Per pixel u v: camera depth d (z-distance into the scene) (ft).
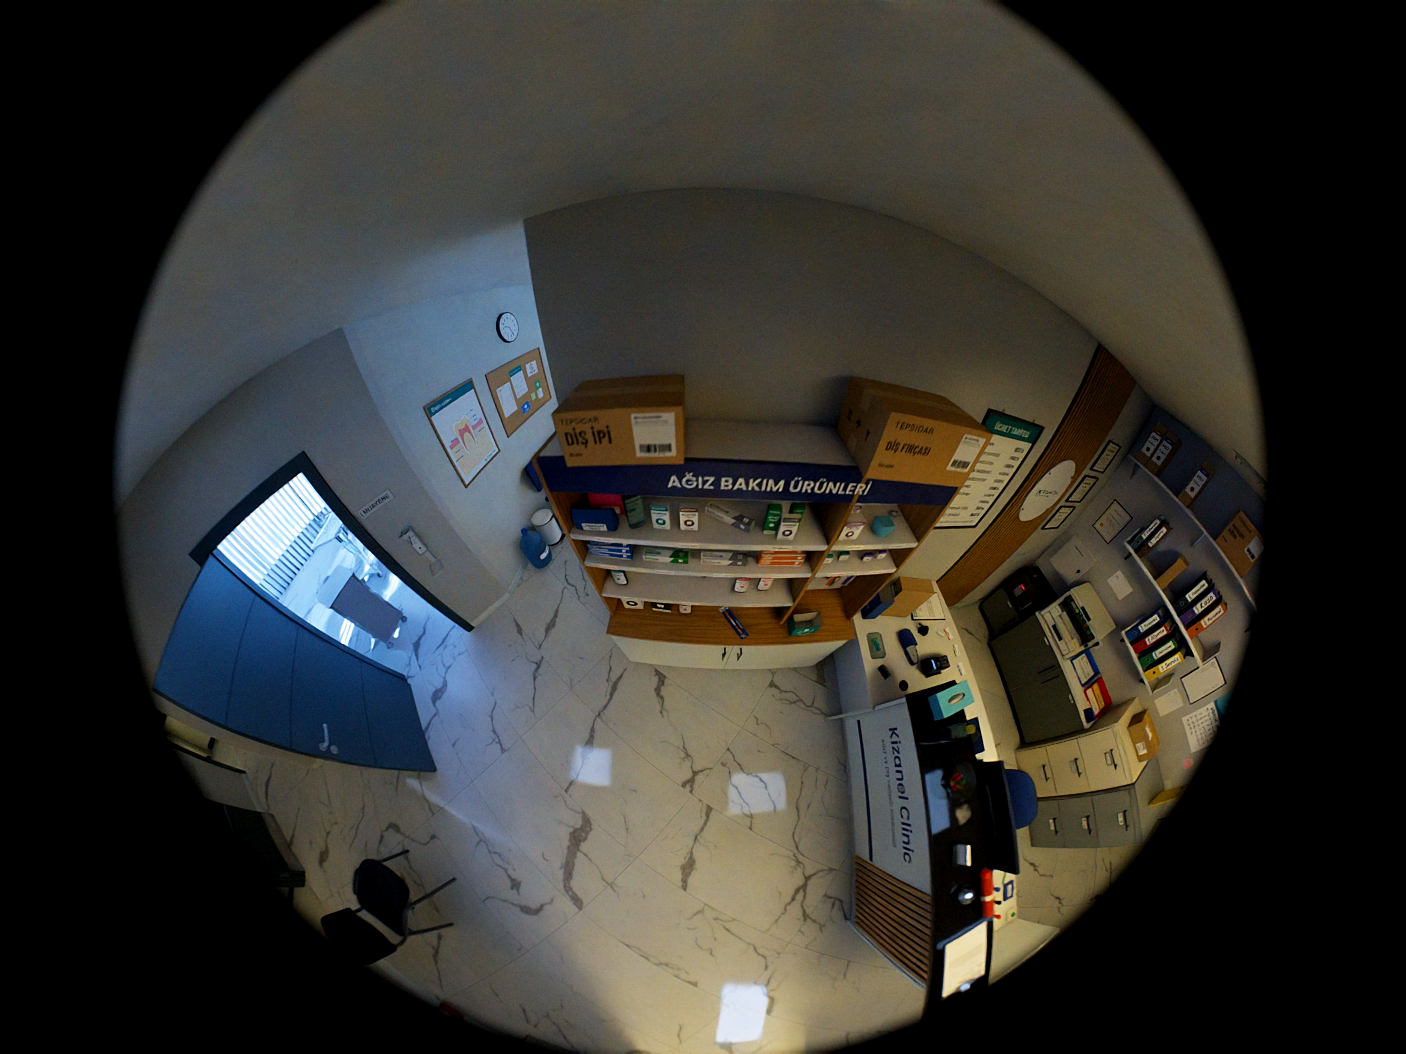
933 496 2.324
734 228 1.676
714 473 2.378
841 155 0.722
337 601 3.705
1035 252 0.651
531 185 1.009
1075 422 1.898
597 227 1.689
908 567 4.715
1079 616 2.278
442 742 3.708
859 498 2.434
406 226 0.806
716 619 4.728
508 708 4.899
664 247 1.827
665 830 3.107
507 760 3.867
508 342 6.637
